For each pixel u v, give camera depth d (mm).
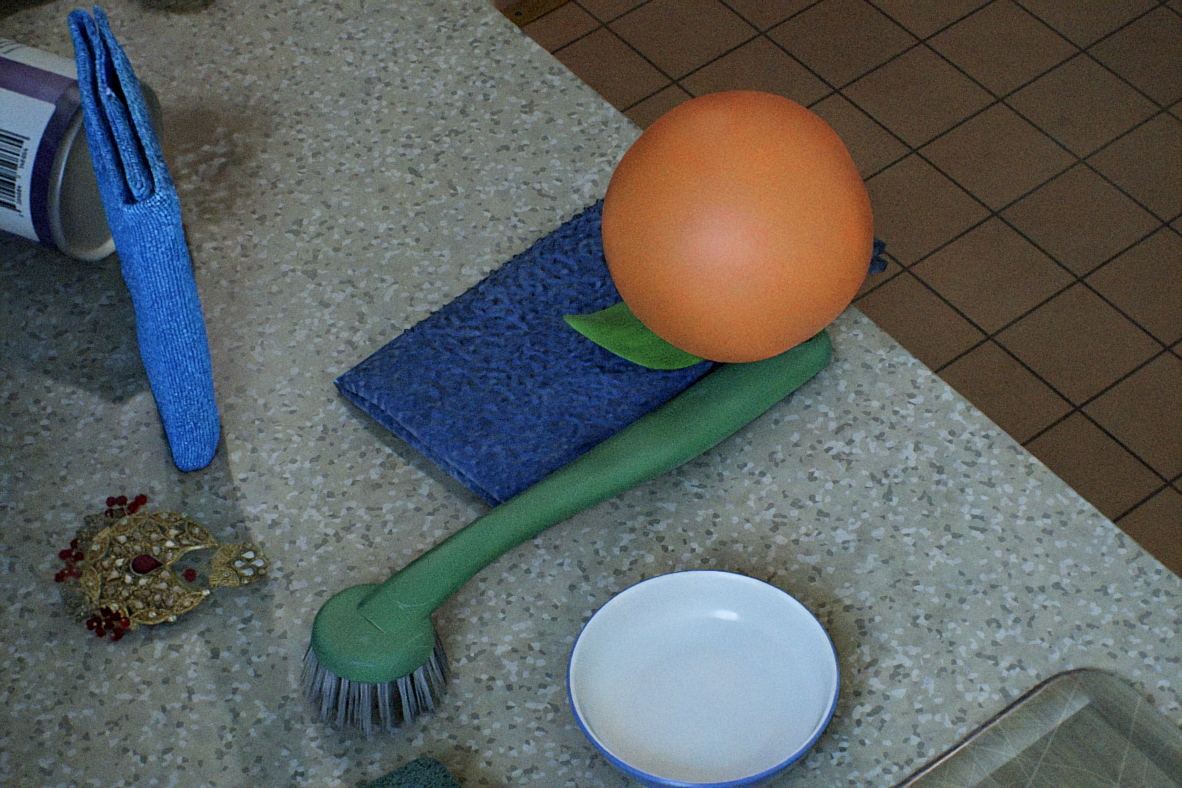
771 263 1027
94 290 1161
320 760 1005
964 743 994
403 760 1004
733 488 1079
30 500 1089
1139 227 2427
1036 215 2441
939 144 2503
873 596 1042
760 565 1054
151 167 1005
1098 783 982
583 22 2628
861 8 2626
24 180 1125
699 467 1086
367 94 1231
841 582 1047
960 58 2576
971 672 1018
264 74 1243
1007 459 1082
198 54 1253
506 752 1004
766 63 2581
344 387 1112
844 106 2540
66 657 1039
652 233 1038
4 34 1268
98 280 1165
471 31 1255
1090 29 2595
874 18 2616
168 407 1073
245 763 1006
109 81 1047
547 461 1077
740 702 1004
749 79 2568
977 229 2433
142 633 1045
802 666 1008
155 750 1011
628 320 1115
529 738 1008
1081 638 1026
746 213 1025
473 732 1010
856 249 1045
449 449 1082
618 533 1067
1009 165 2483
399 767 964
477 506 1078
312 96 1232
